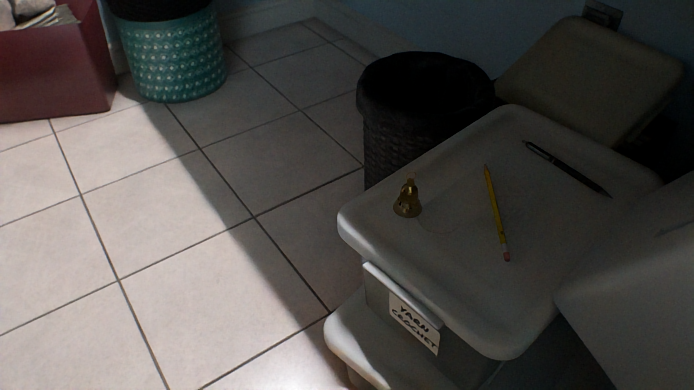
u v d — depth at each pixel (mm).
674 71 871
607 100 904
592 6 998
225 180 1216
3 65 1271
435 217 635
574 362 688
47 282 985
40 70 1302
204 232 1087
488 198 660
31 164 1260
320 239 1073
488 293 547
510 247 597
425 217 635
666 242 409
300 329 912
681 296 395
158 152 1294
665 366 443
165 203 1154
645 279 416
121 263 1023
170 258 1033
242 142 1325
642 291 424
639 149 878
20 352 870
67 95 1369
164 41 1332
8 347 877
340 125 1382
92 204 1151
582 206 647
